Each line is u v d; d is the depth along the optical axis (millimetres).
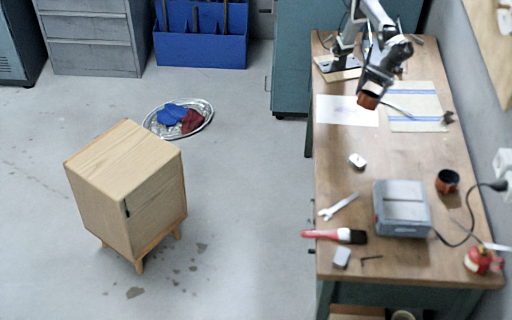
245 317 2645
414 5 2903
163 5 3751
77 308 2671
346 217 1987
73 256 2870
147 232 2617
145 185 2417
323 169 2143
